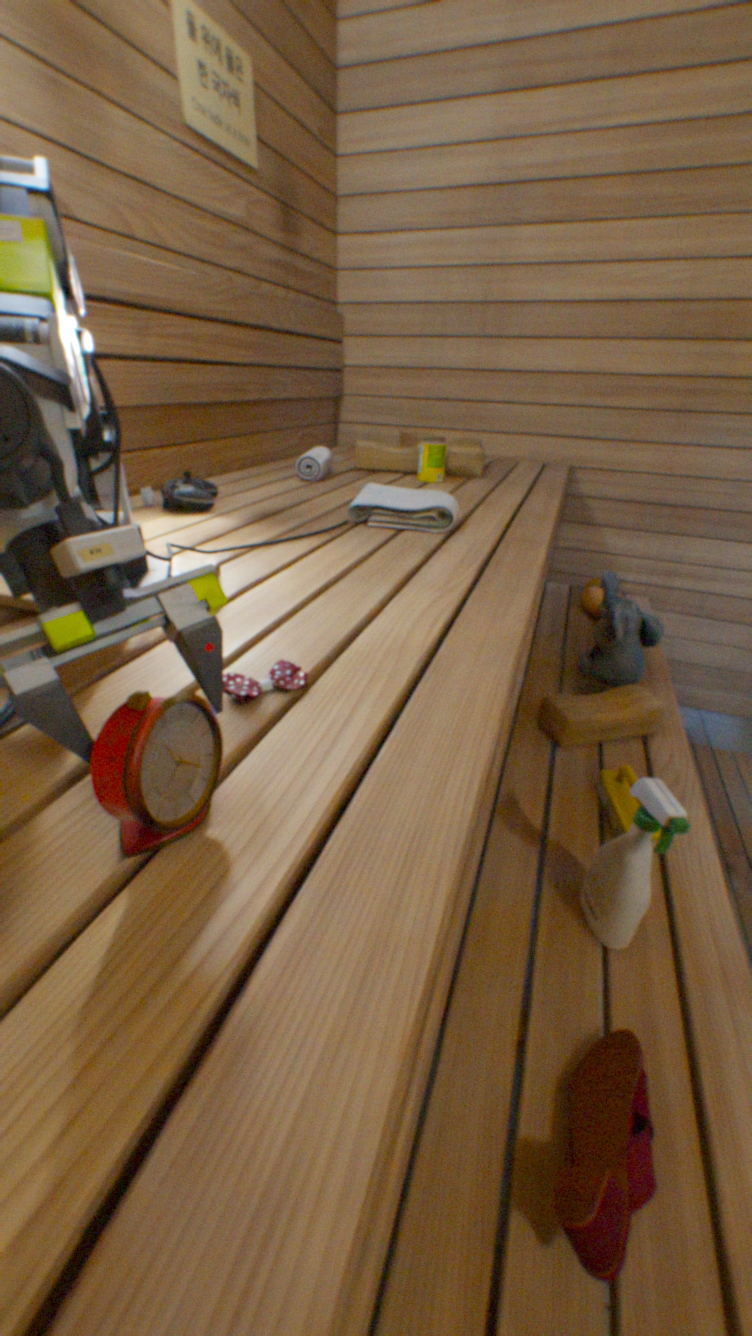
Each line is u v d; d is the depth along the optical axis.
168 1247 0.171
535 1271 0.468
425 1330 0.437
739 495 1.729
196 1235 0.174
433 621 0.621
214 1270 0.167
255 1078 0.213
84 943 0.261
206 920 0.274
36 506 0.274
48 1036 0.224
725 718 2.072
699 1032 0.646
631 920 0.696
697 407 1.659
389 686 0.487
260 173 1.367
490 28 1.428
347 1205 0.181
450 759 0.396
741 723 2.044
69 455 0.281
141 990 0.242
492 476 1.584
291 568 0.774
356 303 1.887
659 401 1.687
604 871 0.724
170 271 1.124
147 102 1.020
